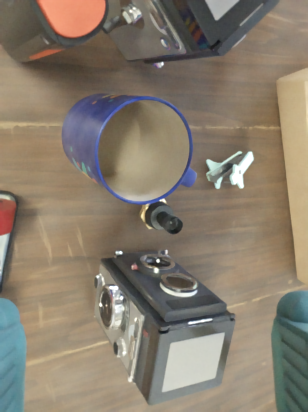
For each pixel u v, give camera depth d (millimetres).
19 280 355
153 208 369
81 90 331
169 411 512
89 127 266
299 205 484
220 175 427
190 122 395
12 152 319
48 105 322
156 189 299
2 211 271
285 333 115
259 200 478
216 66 390
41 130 325
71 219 362
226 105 411
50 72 315
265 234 502
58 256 367
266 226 498
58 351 398
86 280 390
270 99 438
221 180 438
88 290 394
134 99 252
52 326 386
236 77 406
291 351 109
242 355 554
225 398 565
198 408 541
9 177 323
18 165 324
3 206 282
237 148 436
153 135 338
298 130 431
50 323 384
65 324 393
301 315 114
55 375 405
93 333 413
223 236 466
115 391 454
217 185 433
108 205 377
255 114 434
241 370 564
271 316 561
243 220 474
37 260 357
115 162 358
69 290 383
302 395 100
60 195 350
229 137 425
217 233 459
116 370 445
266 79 427
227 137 424
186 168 289
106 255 393
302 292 127
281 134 463
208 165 419
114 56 337
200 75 384
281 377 121
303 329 101
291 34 425
